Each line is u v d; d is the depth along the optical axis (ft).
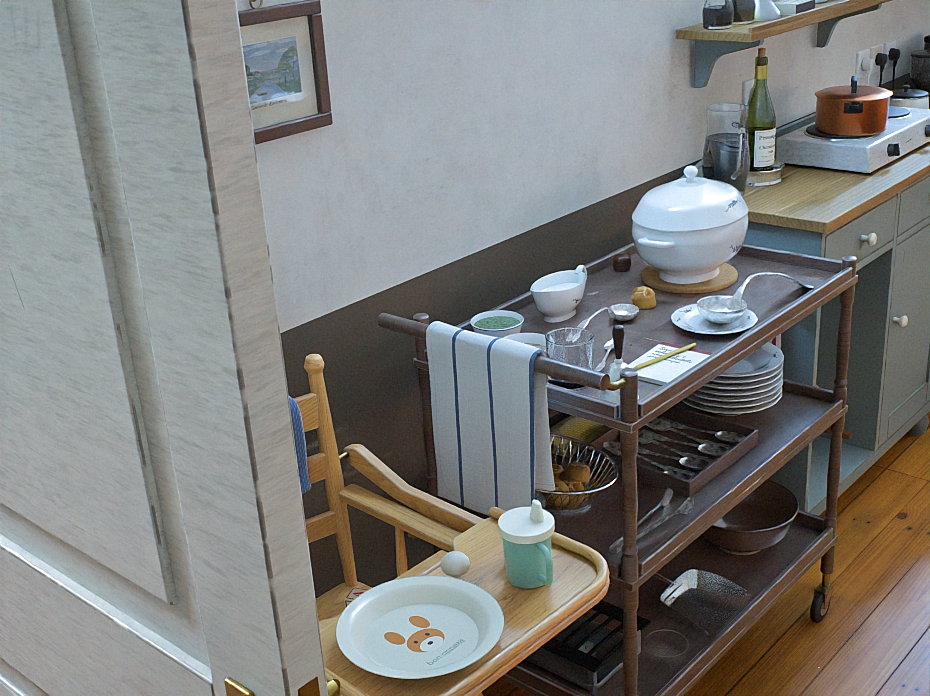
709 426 7.893
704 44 8.931
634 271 8.117
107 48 2.442
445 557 5.056
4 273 3.183
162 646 3.299
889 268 9.674
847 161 9.489
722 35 8.486
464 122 7.217
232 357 2.516
